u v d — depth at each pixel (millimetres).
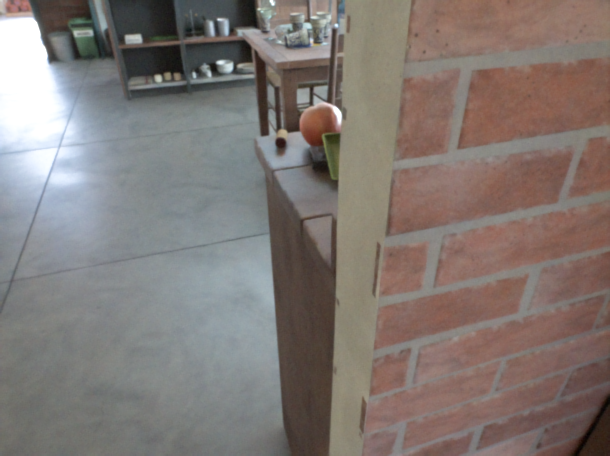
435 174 331
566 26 299
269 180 830
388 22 284
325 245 560
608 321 538
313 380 777
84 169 2803
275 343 1597
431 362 466
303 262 685
